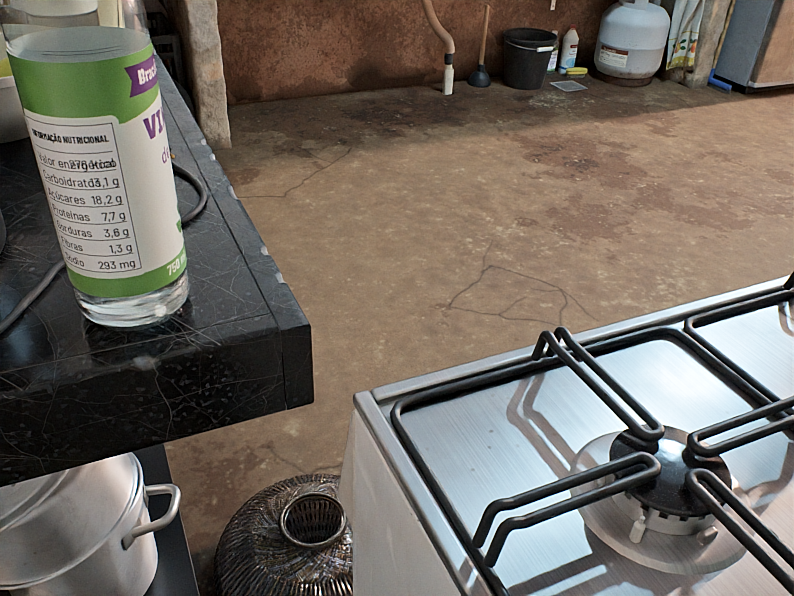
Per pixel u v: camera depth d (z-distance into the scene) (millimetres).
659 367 481
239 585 1164
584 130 3255
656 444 384
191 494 1451
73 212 387
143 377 422
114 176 378
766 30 3555
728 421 389
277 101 3421
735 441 377
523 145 3077
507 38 3591
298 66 3391
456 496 383
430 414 435
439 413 436
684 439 389
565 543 361
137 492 661
